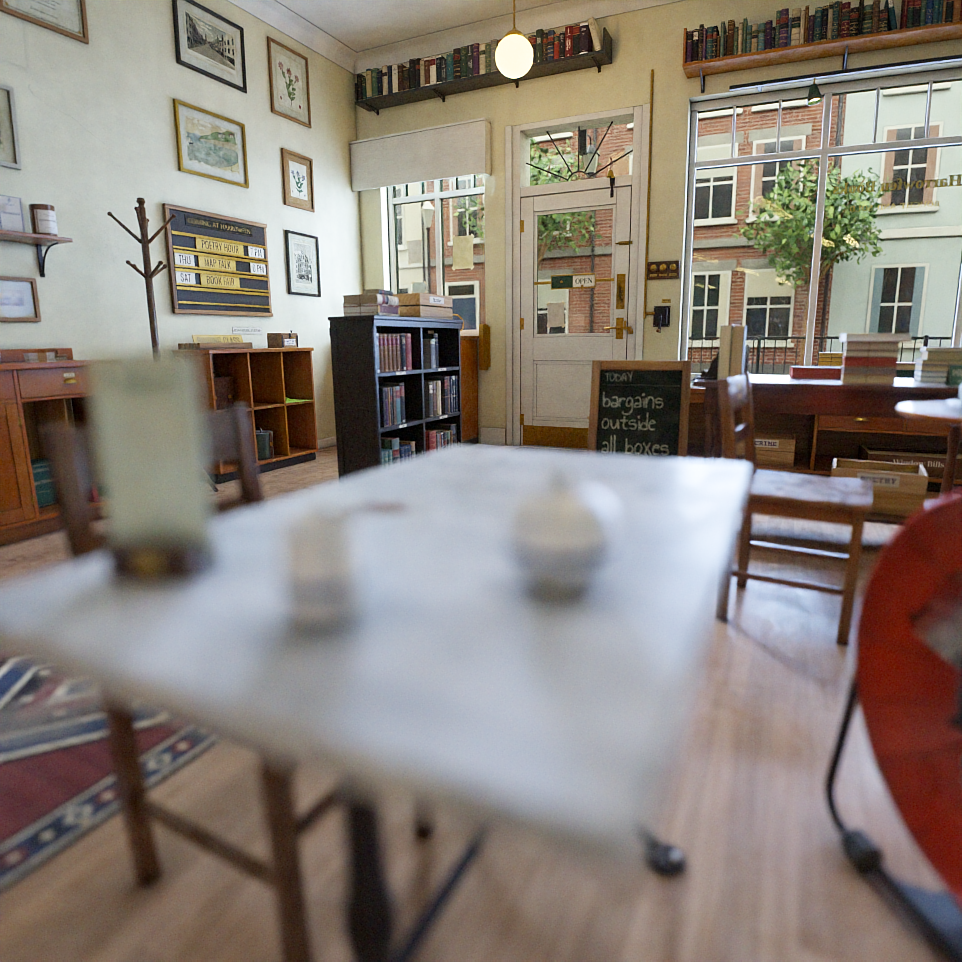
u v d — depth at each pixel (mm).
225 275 4582
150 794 1310
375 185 5720
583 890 1072
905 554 1074
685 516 782
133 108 3839
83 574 599
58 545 2996
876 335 2528
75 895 1054
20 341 3385
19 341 3380
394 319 3497
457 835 1201
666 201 4800
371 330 3360
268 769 822
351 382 3491
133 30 3778
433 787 316
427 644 456
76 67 3496
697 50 4325
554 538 511
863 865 1069
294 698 386
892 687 1063
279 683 404
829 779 1203
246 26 4558
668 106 4655
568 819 288
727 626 2081
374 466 3530
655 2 4532
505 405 5731
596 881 1090
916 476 2666
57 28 3357
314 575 465
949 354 2727
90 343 3747
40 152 3376
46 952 946
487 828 306
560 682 403
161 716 1586
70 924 997
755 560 2705
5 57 3160
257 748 371
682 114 4626
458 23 5039
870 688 1138
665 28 4552
